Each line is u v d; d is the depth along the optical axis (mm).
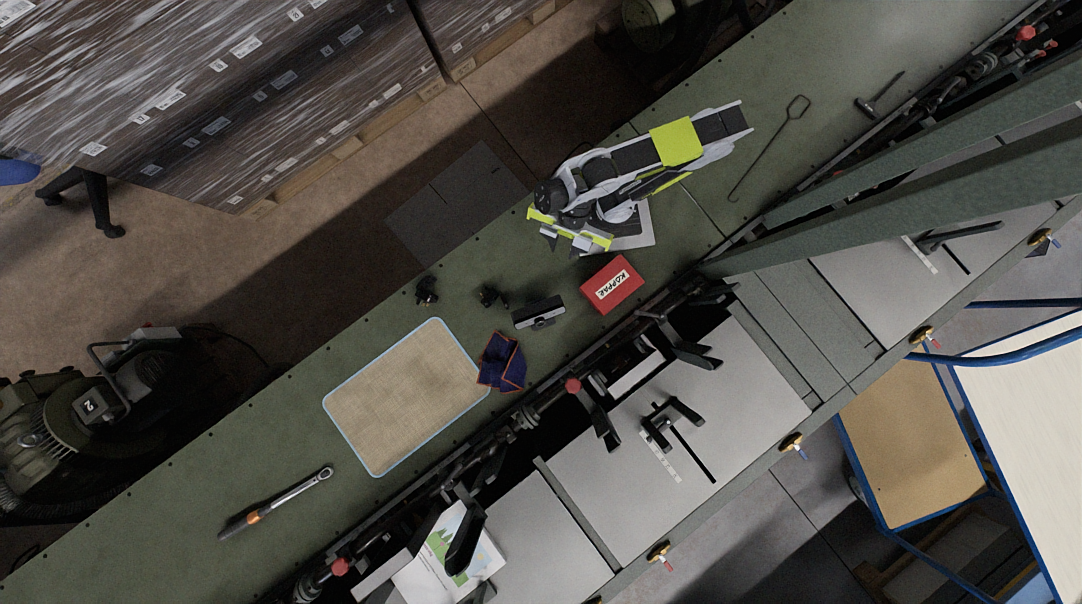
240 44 1248
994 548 1588
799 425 1017
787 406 1022
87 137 1199
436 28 1680
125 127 1243
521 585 977
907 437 1621
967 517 1727
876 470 1608
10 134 1073
